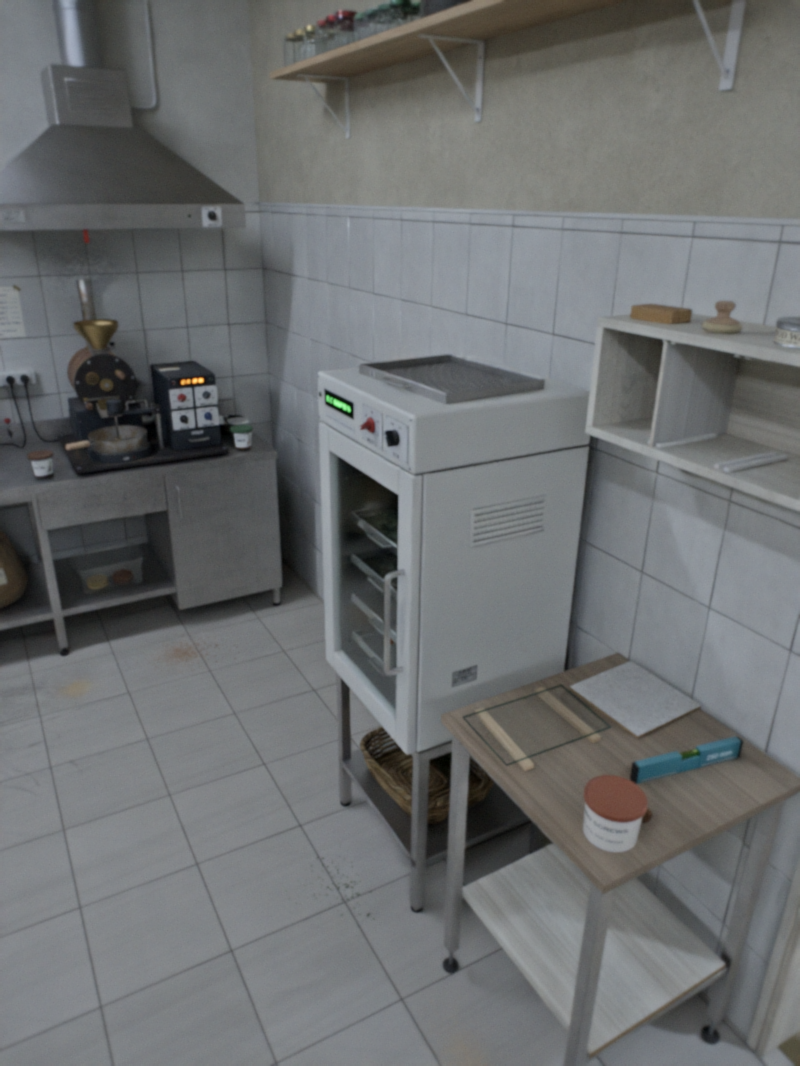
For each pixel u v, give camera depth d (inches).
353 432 73.64
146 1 124.10
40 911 85.97
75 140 115.43
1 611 129.89
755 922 70.00
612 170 68.58
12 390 133.45
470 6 68.06
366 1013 75.57
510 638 77.68
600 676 72.09
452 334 95.62
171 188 119.59
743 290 59.42
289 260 136.53
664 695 69.46
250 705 120.99
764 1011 70.38
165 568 144.34
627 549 75.64
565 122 72.48
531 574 75.89
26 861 92.38
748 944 71.23
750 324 58.28
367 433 70.93
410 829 87.48
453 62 85.58
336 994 77.34
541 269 79.15
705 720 66.78
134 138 119.37
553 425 70.46
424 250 97.70
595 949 55.41
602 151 69.19
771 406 58.78
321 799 102.29
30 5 117.97
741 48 55.99
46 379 137.44
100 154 116.42
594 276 72.85
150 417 139.35
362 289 114.32
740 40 55.95
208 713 119.04
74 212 113.18
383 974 79.37
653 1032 74.05
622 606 77.76
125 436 133.75
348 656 89.68
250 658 133.25
